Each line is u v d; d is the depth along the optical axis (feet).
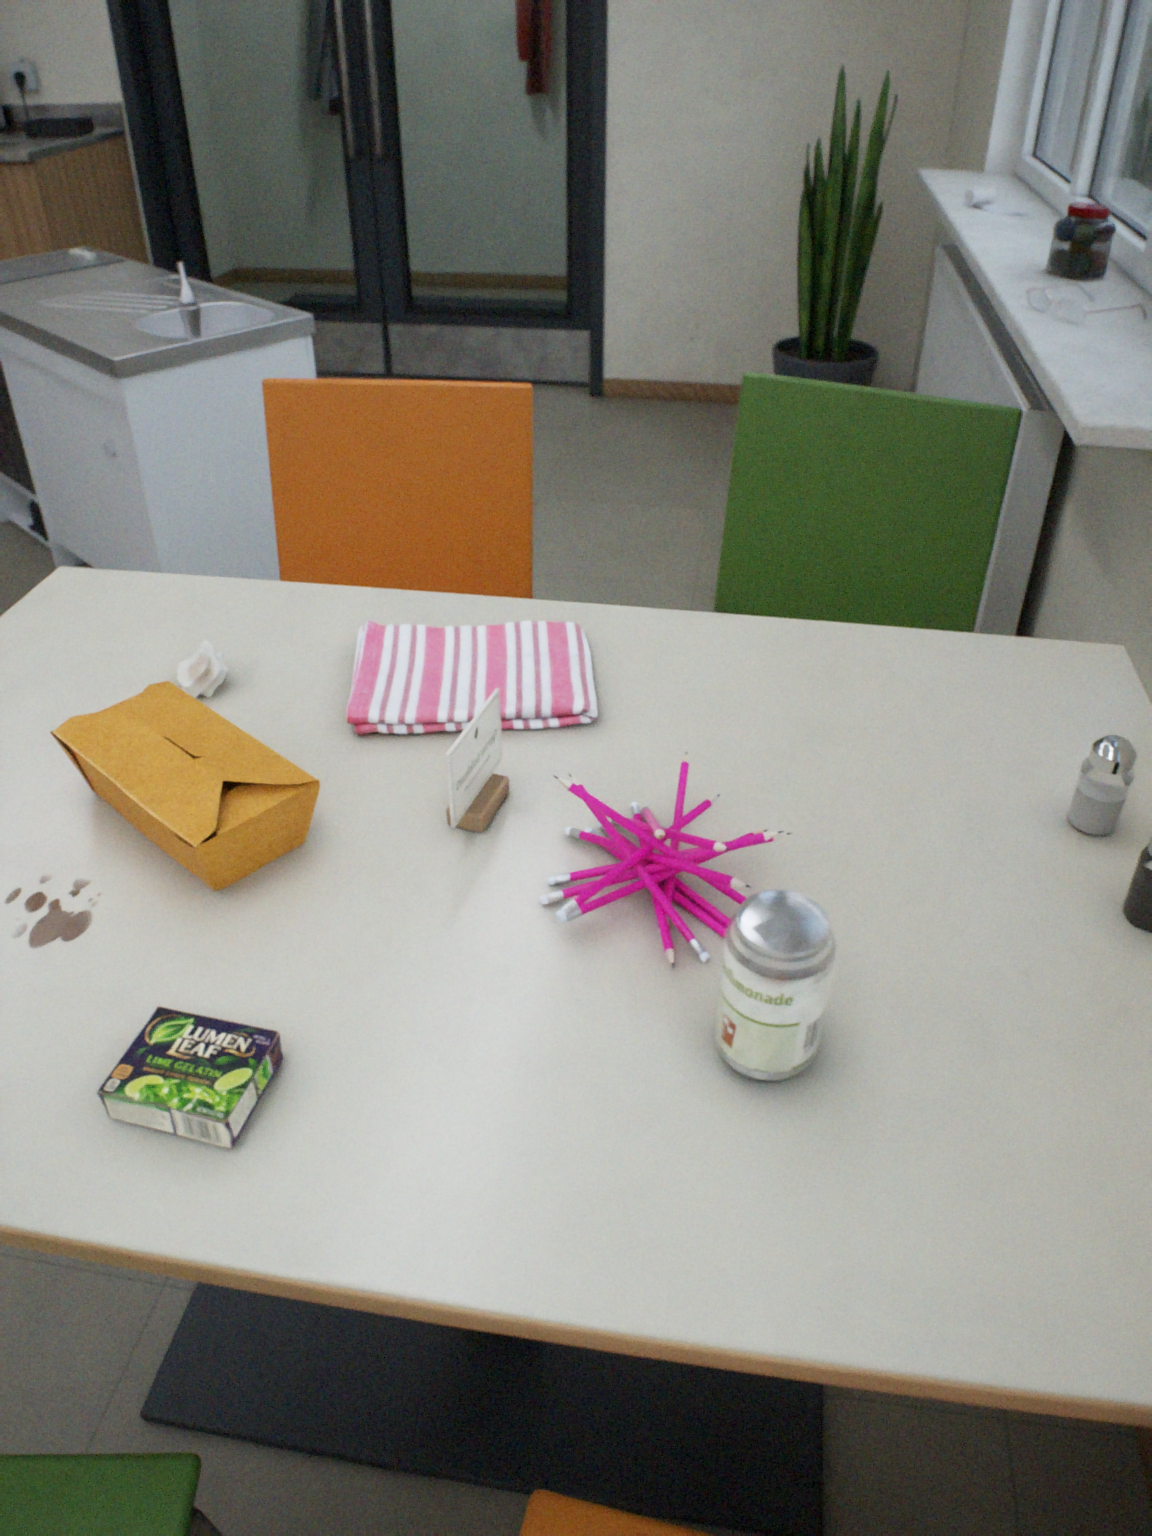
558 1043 2.424
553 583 9.598
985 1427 4.026
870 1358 1.861
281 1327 4.296
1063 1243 2.027
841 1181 2.142
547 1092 2.318
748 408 5.450
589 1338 1.926
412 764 3.266
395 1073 2.359
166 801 2.760
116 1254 2.039
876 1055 2.392
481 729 2.985
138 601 4.109
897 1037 2.431
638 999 2.527
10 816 3.071
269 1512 3.806
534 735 3.386
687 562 9.926
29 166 11.252
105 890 2.825
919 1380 1.842
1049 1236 2.039
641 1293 1.961
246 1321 4.314
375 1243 2.040
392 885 2.840
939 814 3.067
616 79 11.757
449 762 2.816
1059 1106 2.277
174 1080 2.223
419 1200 2.113
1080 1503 3.803
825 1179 2.146
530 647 3.735
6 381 8.912
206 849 2.673
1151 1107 2.270
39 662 3.754
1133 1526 3.736
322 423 5.401
